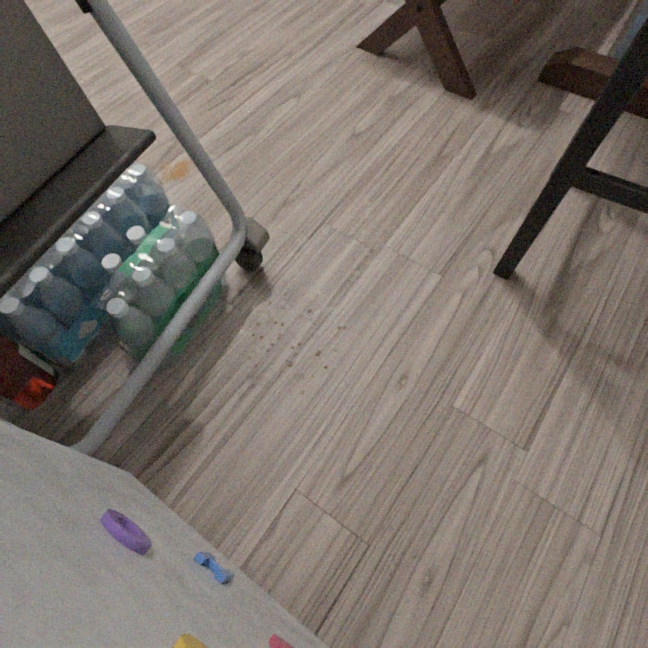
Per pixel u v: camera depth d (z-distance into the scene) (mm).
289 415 765
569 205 990
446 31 1097
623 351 814
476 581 640
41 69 438
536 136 1103
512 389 782
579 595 630
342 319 855
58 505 281
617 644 603
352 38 1328
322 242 947
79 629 172
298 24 1371
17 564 182
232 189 1027
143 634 207
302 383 793
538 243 939
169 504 697
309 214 986
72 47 1327
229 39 1335
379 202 1001
